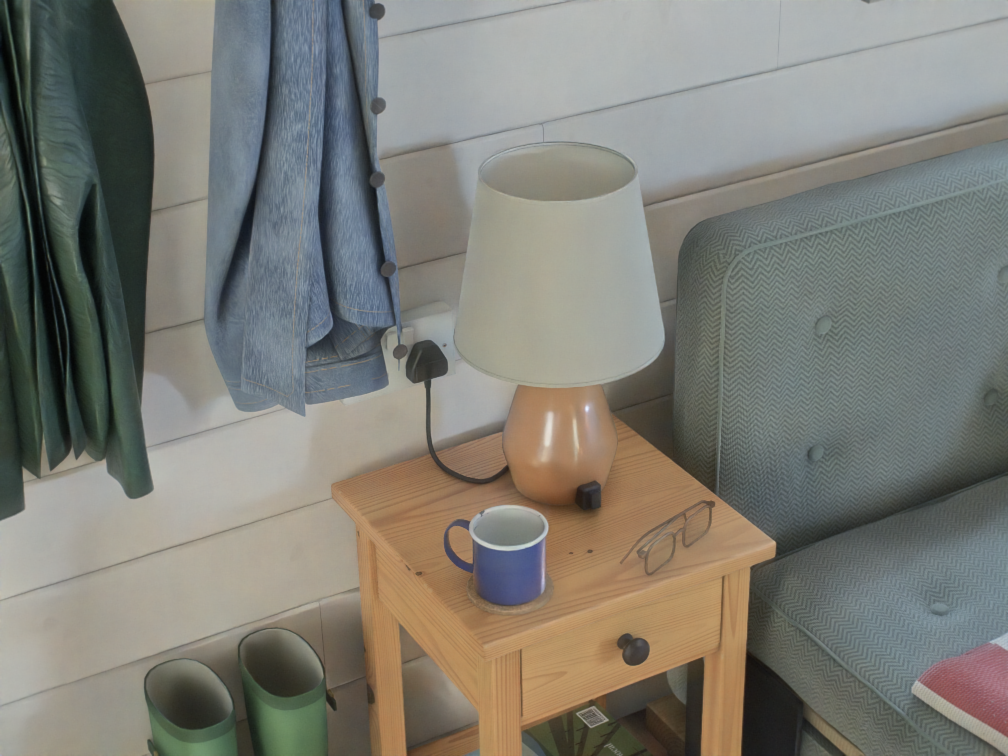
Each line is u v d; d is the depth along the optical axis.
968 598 2.239
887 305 2.315
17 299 1.841
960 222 2.325
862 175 2.531
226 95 1.881
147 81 1.966
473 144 2.200
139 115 1.968
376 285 1.997
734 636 2.189
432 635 2.169
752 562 2.122
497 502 2.213
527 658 2.038
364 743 2.505
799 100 2.421
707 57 2.318
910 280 2.313
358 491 2.240
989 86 2.582
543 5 2.172
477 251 2.055
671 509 2.192
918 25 2.471
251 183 1.910
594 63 2.237
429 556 2.117
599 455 2.170
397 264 2.215
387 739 2.403
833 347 2.310
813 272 2.241
